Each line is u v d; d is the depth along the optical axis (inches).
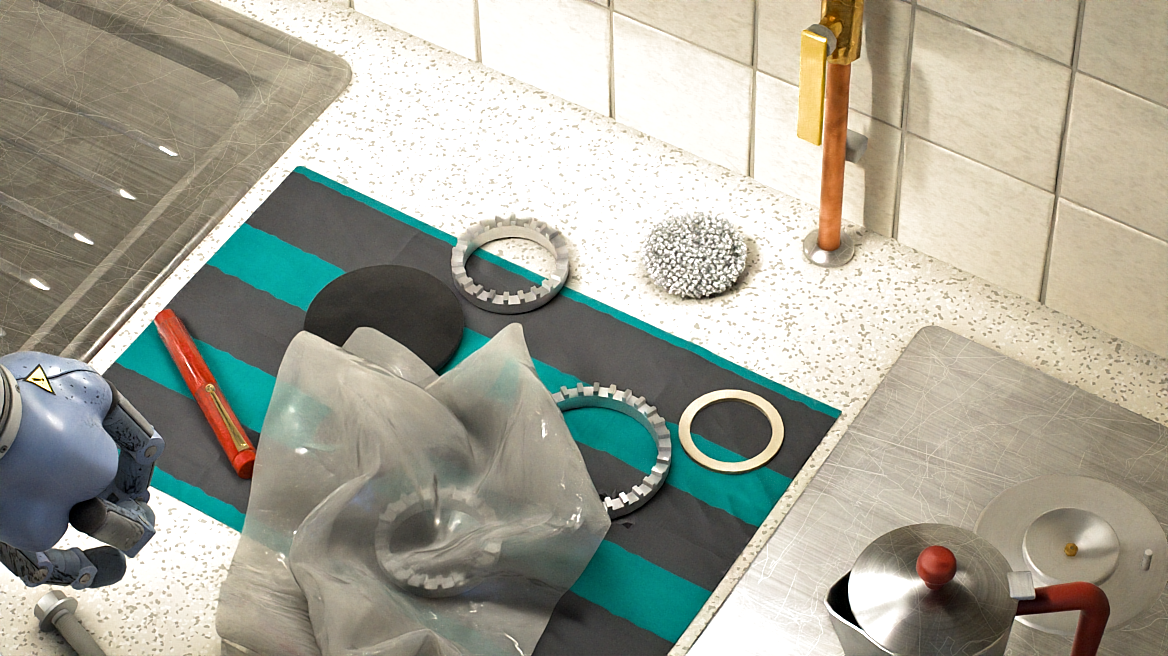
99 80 78.51
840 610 57.90
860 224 74.34
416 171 75.87
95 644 65.98
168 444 70.20
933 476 68.90
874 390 70.91
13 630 66.82
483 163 76.00
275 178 75.81
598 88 76.41
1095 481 68.64
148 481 60.01
